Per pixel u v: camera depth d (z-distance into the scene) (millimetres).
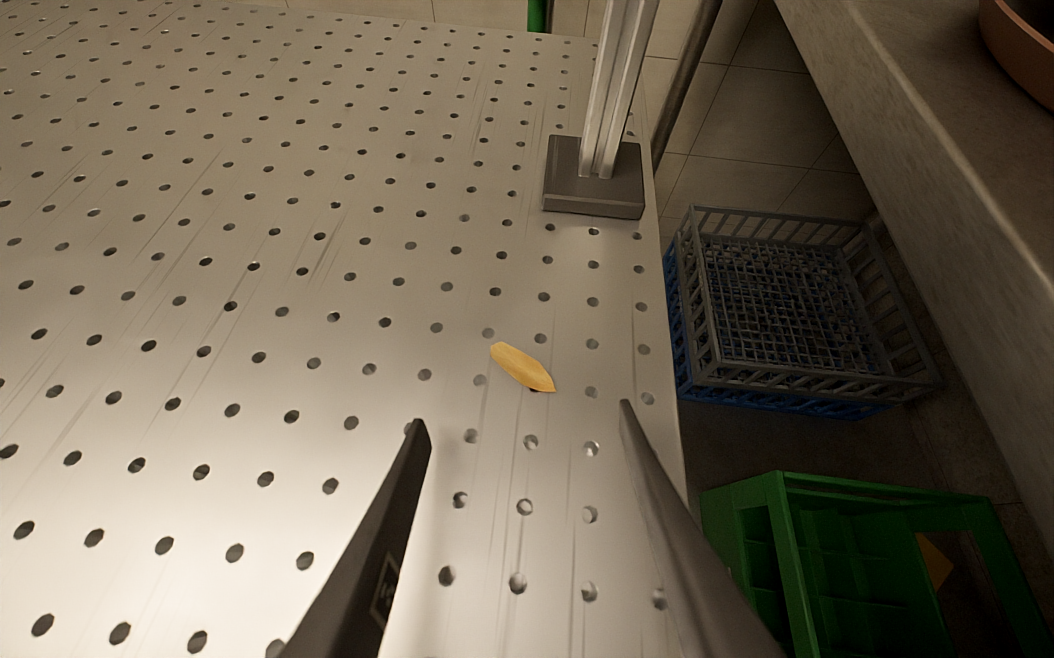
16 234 200
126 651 120
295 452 152
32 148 234
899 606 595
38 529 135
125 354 170
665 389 173
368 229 213
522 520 144
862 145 218
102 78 274
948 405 781
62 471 145
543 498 148
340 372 170
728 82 792
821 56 263
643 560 139
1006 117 183
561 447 158
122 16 319
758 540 654
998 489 683
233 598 128
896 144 197
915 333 710
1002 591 482
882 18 233
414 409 163
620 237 219
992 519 501
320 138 251
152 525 138
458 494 153
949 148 170
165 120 253
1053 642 436
